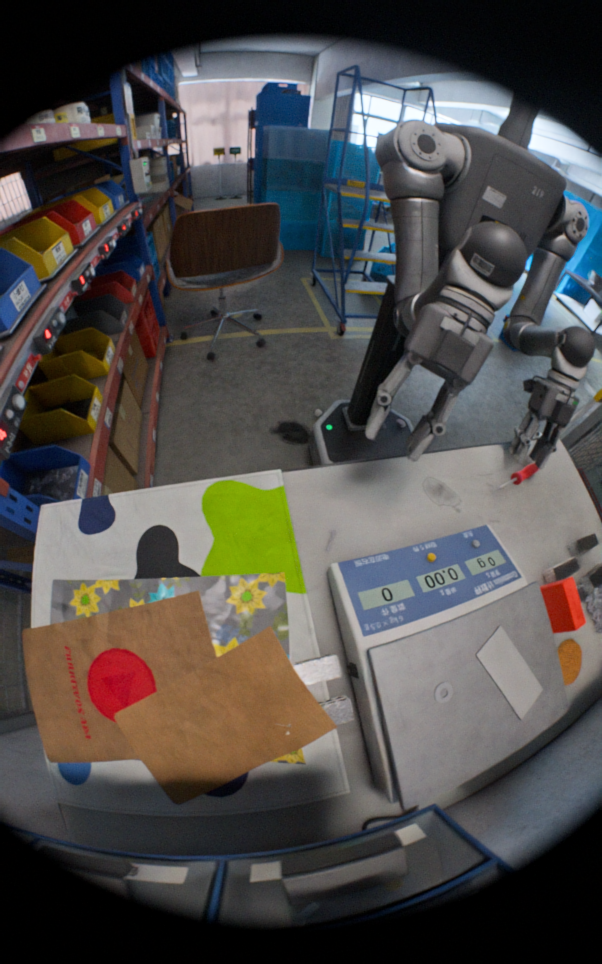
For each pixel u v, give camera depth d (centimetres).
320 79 226.1
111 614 35.2
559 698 23.6
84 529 40.8
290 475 48.1
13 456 60.8
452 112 283.6
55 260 53.1
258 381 174.1
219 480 46.6
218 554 41.1
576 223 32.4
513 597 30.4
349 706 30.2
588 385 228.7
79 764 24.0
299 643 36.2
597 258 264.8
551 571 39.9
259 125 188.0
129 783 24.2
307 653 35.6
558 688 24.3
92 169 125.4
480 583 34.2
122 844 18.6
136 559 39.6
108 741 26.6
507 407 186.1
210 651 34.6
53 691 28.4
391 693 25.2
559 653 34.7
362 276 235.7
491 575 34.9
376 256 170.1
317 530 44.1
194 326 183.5
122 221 81.6
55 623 33.2
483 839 15.5
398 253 42.8
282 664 31.9
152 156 258.1
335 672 32.2
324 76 212.4
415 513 46.4
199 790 25.1
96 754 25.3
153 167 145.7
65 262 57.0
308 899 5.2
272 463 147.7
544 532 46.3
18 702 79.8
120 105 53.4
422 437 31.4
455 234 40.9
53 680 29.2
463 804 23.8
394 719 23.9
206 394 166.7
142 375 144.8
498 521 46.7
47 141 27.8
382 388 31.8
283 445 153.2
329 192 216.5
